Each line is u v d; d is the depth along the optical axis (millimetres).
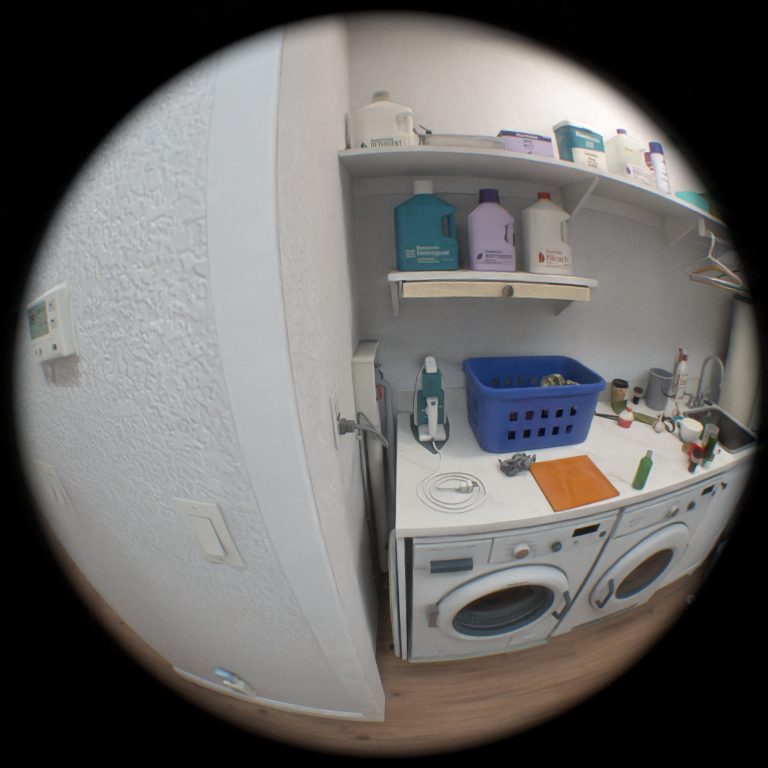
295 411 289
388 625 1261
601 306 1145
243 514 350
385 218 1079
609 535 800
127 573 458
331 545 383
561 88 804
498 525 730
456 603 819
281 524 334
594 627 1017
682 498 736
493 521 729
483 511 767
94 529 415
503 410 936
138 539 399
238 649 528
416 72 843
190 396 298
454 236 952
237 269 243
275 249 240
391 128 805
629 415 1030
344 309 867
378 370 1145
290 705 735
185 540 381
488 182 994
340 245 811
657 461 818
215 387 294
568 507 722
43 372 299
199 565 401
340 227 808
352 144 977
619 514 766
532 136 731
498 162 785
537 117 884
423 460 1002
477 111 901
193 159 216
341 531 452
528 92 839
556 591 813
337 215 764
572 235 1056
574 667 846
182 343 279
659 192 686
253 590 411
